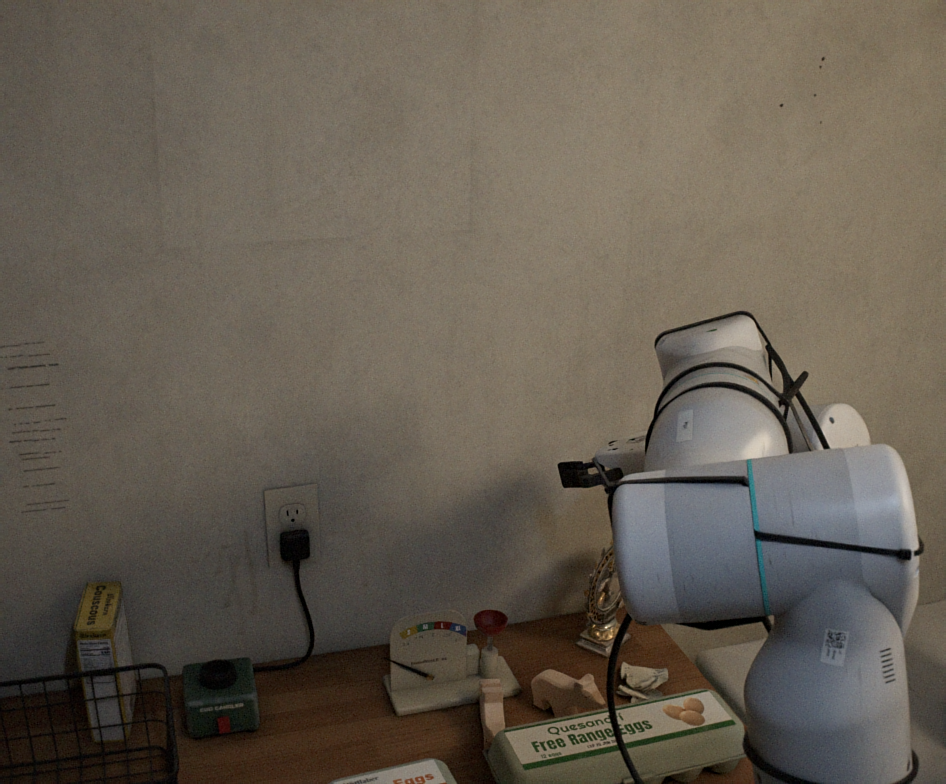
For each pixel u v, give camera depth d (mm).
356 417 1399
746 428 756
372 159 1287
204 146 1222
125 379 1289
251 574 1432
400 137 1287
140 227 1232
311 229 1294
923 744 1419
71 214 1202
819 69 1423
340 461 1414
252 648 1473
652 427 846
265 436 1370
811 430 1062
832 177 1488
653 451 769
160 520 1366
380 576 1493
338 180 1283
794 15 1384
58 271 1220
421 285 1362
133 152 1200
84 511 1330
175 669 1448
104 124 1179
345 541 1458
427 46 1258
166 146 1209
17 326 1227
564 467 1329
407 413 1418
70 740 1307
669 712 1283
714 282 1490
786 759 657
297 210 1281
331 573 1468
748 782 1266
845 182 1498
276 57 1211
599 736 1241
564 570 1585
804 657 654
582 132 1355
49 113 1157
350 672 1465
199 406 1329
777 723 654
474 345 1413
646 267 1449
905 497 623
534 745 1225
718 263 1481
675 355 1009
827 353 1592
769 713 659
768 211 1476
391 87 1263
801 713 644
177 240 1250
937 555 1820
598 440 1523
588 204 1392
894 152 1505
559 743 1229
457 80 1284
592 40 1316
